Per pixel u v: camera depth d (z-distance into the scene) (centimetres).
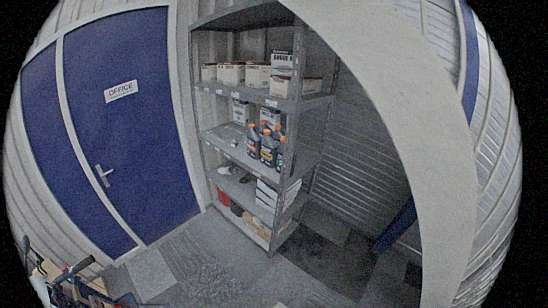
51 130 37.2
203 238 164.2
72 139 54.8
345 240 164.8
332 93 94.0
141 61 77.4
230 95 87.7
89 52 41.5
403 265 121.5
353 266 136.3
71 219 62.2
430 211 31.4
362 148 135.3
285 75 69.7
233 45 125.5
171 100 111.5
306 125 169.0
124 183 103.9
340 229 178.2
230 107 162.0
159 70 91.8
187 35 93.3
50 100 29.0
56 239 44.0
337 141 151.9
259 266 142.7
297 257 151.2
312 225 184.9
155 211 139.1
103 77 60.4
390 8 17.9
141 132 102.6
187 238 161.3
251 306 108.0
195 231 170.4
